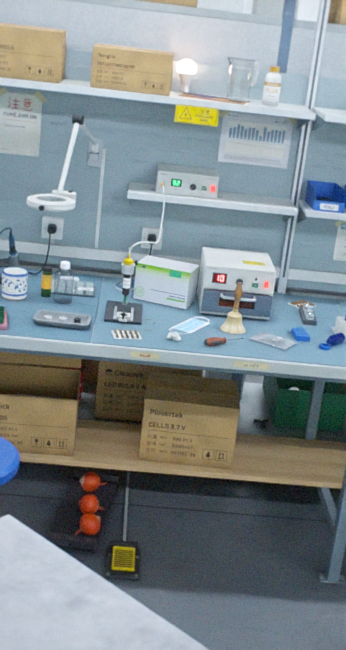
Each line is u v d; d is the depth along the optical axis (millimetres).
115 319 2821
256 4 3453
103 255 3268
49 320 2716
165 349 2652
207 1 6622
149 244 3243
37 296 2980
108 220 3246
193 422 3152
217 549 3081
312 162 3198
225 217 3255
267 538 3182
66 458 3156
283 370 2674
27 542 1695
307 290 3459
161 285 3022
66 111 3115
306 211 3074
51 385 3366
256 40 3149
